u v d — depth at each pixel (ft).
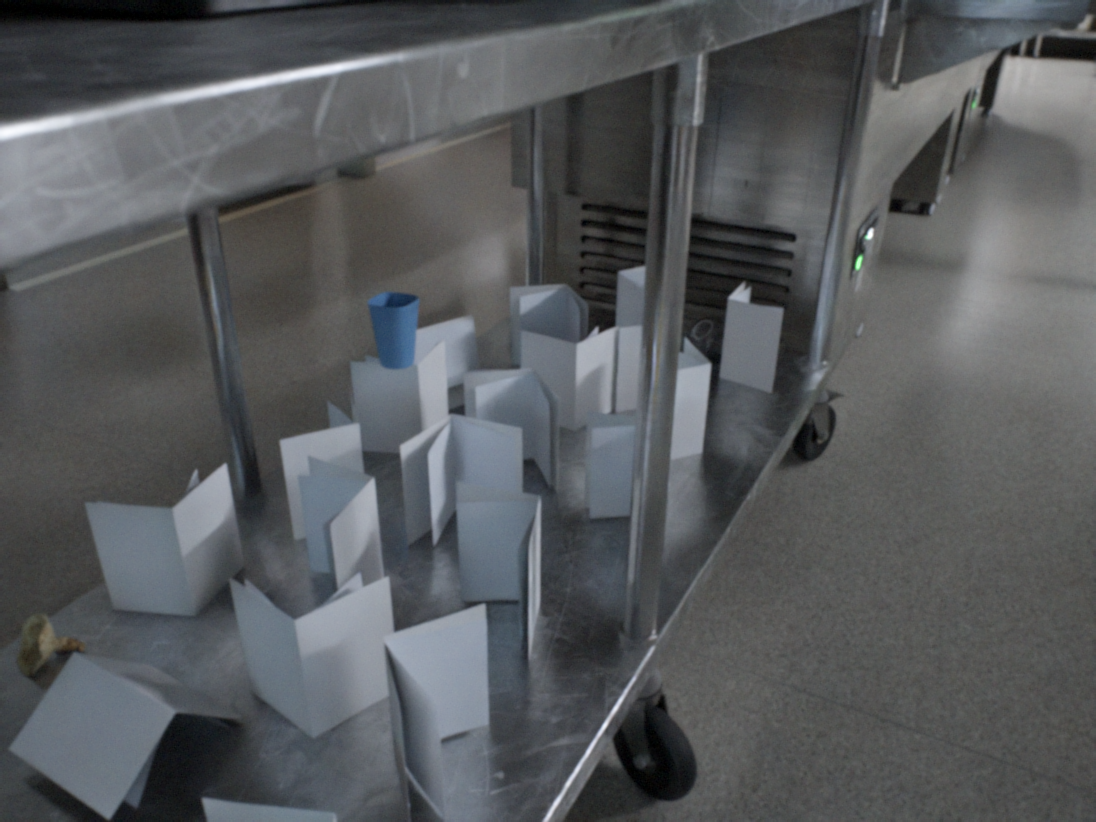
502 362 5.649
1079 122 16.711
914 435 6.358
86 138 0.837
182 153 0.935
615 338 4.892
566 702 3.185
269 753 2.980
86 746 2.824
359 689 3.099
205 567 3.580
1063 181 12.789
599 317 6.308
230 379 3.951
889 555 5.142
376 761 2.955
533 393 4.456
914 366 7.357
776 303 6.307
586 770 3.005
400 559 3.894
